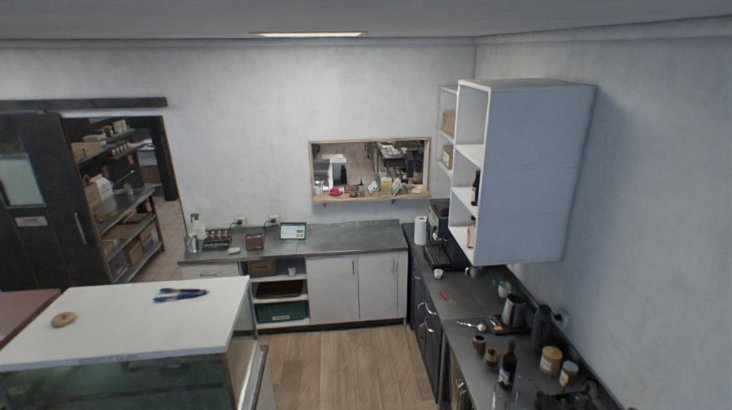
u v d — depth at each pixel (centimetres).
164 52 313.7
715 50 129.6
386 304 369.3
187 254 339.5
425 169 381.4
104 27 144.7
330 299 360.7
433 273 303.0
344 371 330.6
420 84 343.8
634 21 145.9
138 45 306.5
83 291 197.0
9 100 310.2
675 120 145.6
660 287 156.0
